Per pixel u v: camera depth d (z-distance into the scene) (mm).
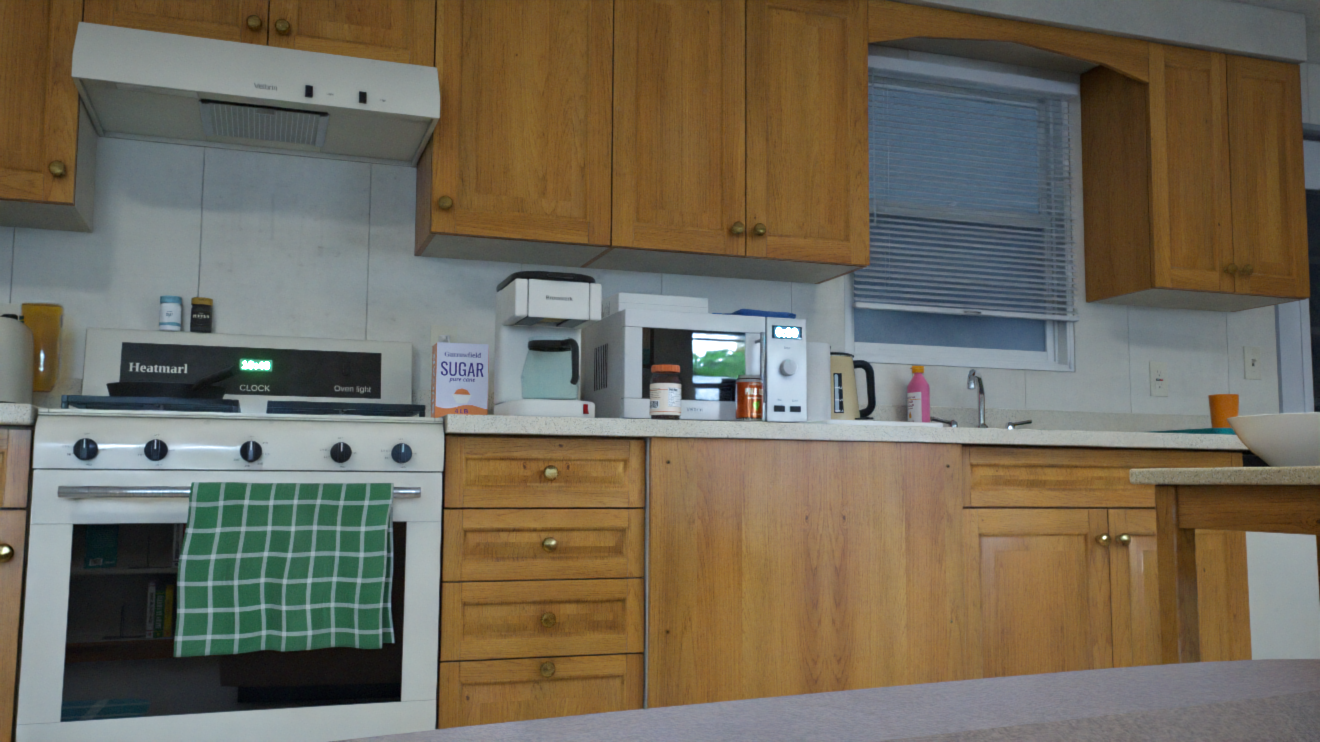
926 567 2768
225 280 2912
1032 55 3682
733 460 2629
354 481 2351
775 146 3113
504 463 2494
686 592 2564
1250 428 1693
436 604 2382
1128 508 3037
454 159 2816
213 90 2514
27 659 2135
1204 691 675
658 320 2813
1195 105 3599
